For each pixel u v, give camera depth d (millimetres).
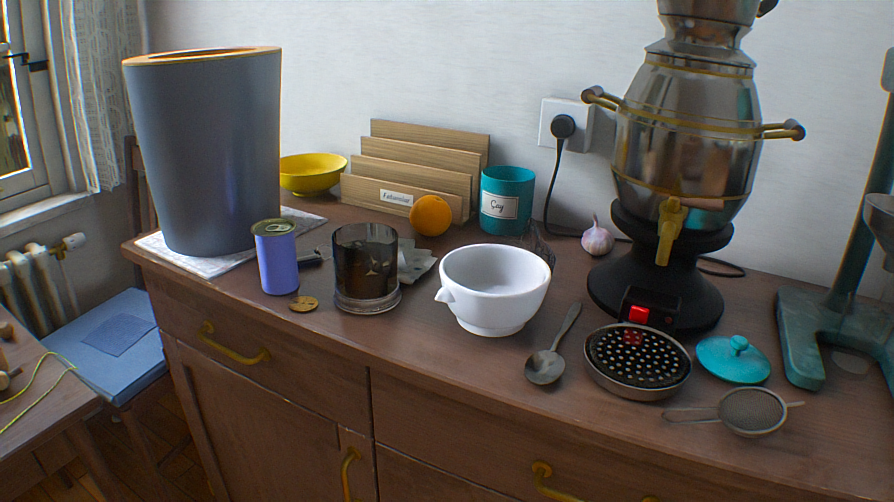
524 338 599
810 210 707
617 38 761
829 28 603
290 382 706
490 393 511
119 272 1504
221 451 955
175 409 1556
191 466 1348
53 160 1270
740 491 433
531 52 835
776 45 650
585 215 898
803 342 543
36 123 1205
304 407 718
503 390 514
